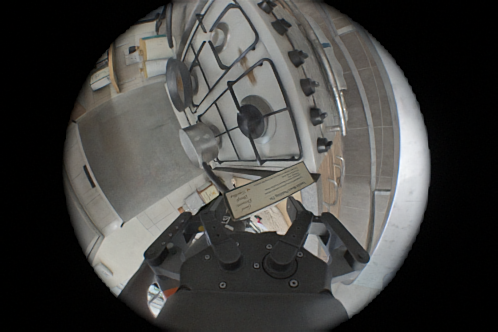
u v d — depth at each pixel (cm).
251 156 39.6
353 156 78.5
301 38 24.0
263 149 33.9
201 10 15.8
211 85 34.5
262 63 19.5
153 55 27.0
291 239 5.9
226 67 23.6
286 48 16.9
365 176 75.9
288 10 33.5
